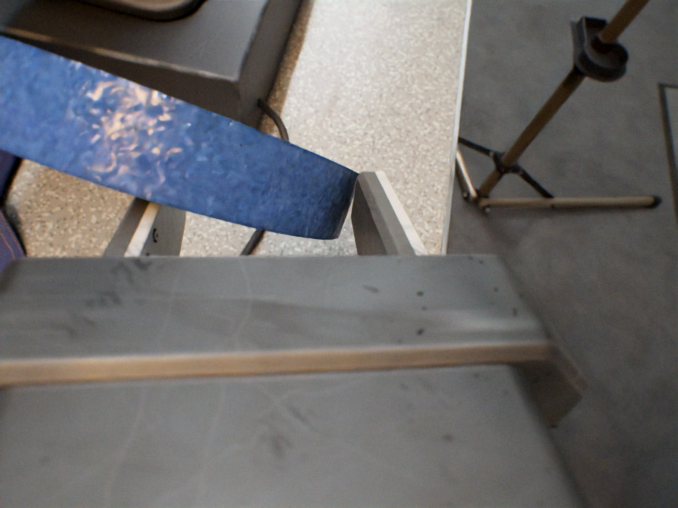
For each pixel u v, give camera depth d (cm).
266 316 6.6
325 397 6.0
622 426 125.1
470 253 143.1
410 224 11.0
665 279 145.8
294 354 6.2
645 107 177.1
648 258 148.5
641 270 146.4
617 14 84.6
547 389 7.5
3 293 6.5
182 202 9.8
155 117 9.2
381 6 46.8
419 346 6.5
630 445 123.2
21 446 5.1
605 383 129.7
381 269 7.7
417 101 41.8
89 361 5.8
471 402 6.1
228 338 6.3
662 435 125.1
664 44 193.3
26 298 6.5
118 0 29.7
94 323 6.2
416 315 6.9
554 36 189.5
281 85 41.1
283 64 42.2
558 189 156.8
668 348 136.0
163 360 5.9
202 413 5.6
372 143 39.3
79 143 9.2
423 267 7.8
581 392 7.7
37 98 9.1
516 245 145.9
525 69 179.8
